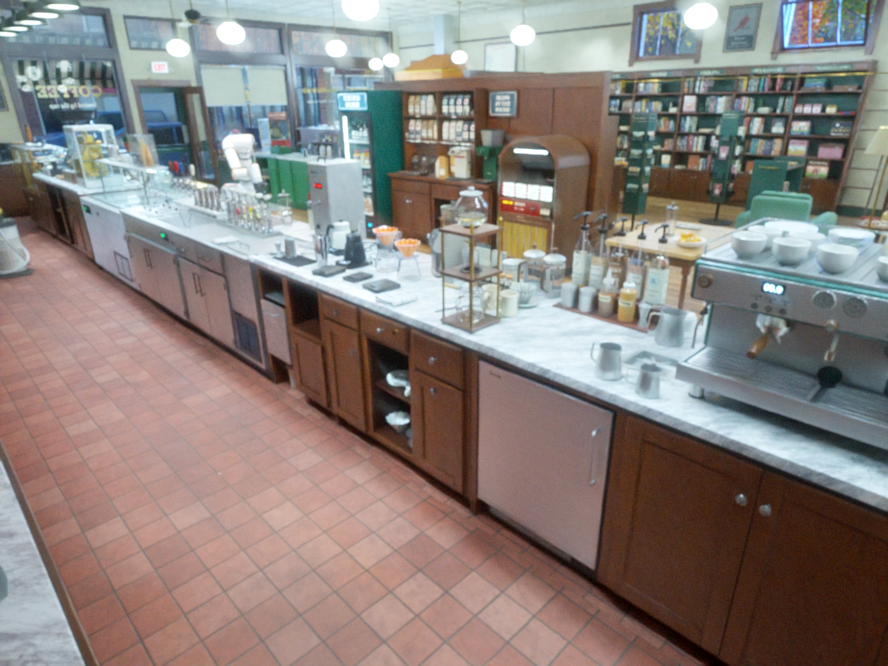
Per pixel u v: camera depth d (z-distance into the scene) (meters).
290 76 13.065
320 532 2.568
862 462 1.482
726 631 1.788
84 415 3.563
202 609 2.188
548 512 2.248
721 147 8.109
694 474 1.726
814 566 1.539
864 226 5.723
